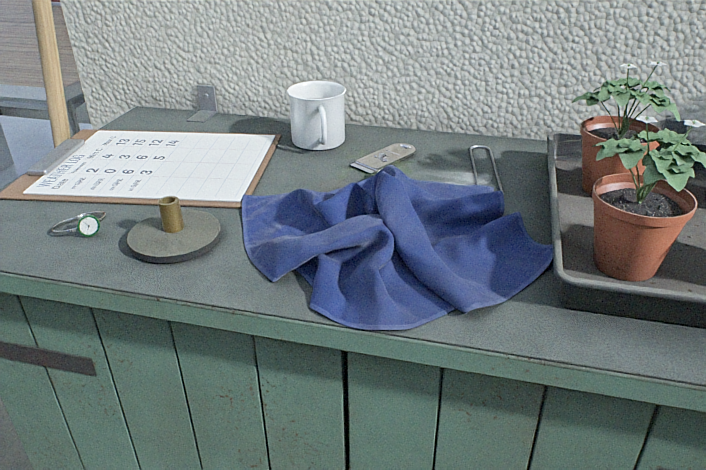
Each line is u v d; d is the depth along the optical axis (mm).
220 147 864
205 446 730
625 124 687
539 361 497
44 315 678
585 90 844
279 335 557
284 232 665
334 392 622
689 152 515
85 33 999
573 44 817
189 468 764
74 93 1529
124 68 1015
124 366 689
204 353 642
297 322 544
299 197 709
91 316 659
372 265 557
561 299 548
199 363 653
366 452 659
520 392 557
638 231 536
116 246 650
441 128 927
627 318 537
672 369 482
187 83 999
